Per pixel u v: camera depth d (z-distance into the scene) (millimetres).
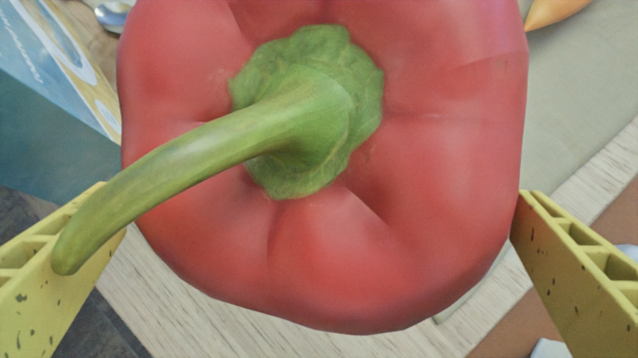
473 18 81
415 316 92
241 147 76
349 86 89
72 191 401
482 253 87
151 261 451
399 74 86
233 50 94
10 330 67
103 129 372
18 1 381
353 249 87
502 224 87
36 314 73
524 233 98
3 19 321
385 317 89
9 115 297
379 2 84
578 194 424
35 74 310
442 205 81
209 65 94
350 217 89
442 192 81
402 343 412
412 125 84
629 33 448
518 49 86
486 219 83
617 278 78
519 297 411
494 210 84
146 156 73
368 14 85
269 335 425
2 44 291
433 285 87
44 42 375
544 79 448
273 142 81
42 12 429
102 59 503
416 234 84
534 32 459
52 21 442
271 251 92
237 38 94
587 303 74
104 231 72
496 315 409
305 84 88
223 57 94
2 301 66
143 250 454
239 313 432
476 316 411
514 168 87
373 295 87
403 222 84
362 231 88
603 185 424
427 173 81
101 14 509
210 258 92
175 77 93
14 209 1294
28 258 81
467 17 81
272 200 94
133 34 93
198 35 93
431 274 86
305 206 91
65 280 81
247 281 93
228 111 96
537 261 92
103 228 72
